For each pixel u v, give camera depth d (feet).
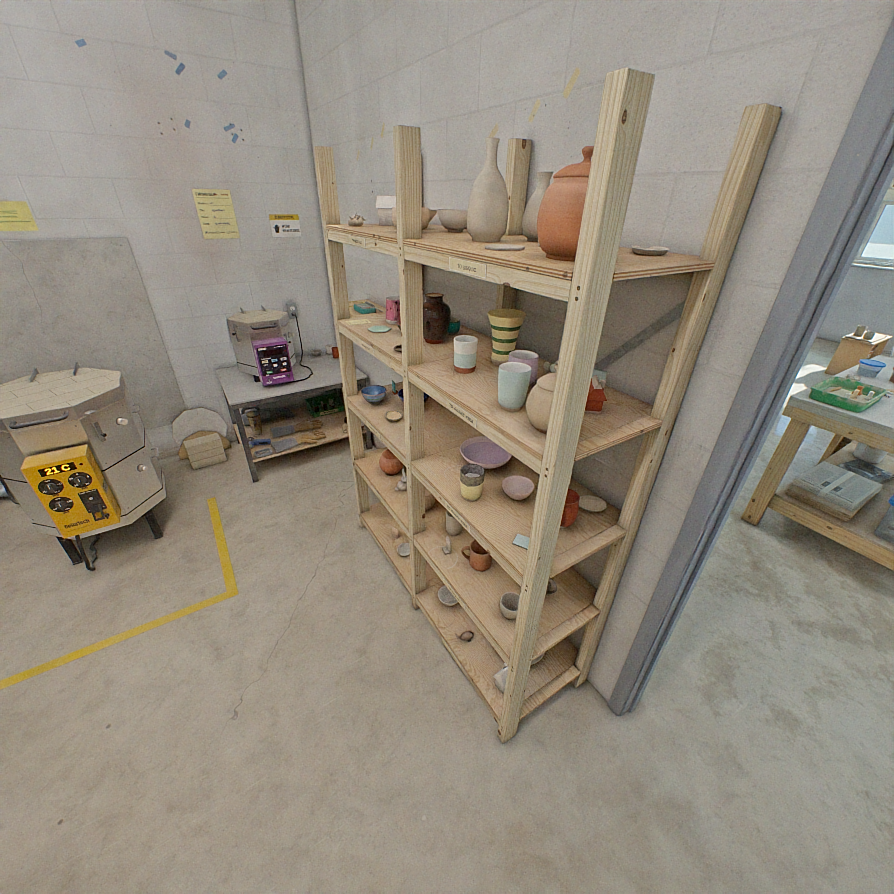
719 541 8.107
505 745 5.020
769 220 2.713
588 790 4.653
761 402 3.024
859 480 8.088
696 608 6.761
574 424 2.802
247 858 4.128
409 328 4.303
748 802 4.586
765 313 2.867
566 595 4.950
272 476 9.695
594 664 5.502
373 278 8.198
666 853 4.215
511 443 3.268
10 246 7.335
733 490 3.509
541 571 3.514
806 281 2.607
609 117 1.931
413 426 4.916
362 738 5.057
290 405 11.460
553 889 3.981
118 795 4.538
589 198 2.128
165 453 10.277
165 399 9.713
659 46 2.981
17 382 6.794
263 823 4.359
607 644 5.176
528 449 3.096
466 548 5.219
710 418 3.372
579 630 5.582
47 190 7.301
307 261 10.065
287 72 8.317
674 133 3.047
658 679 5.747
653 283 3.475
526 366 3.530
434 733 5.118
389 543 7.355
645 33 3.035
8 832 4.262
